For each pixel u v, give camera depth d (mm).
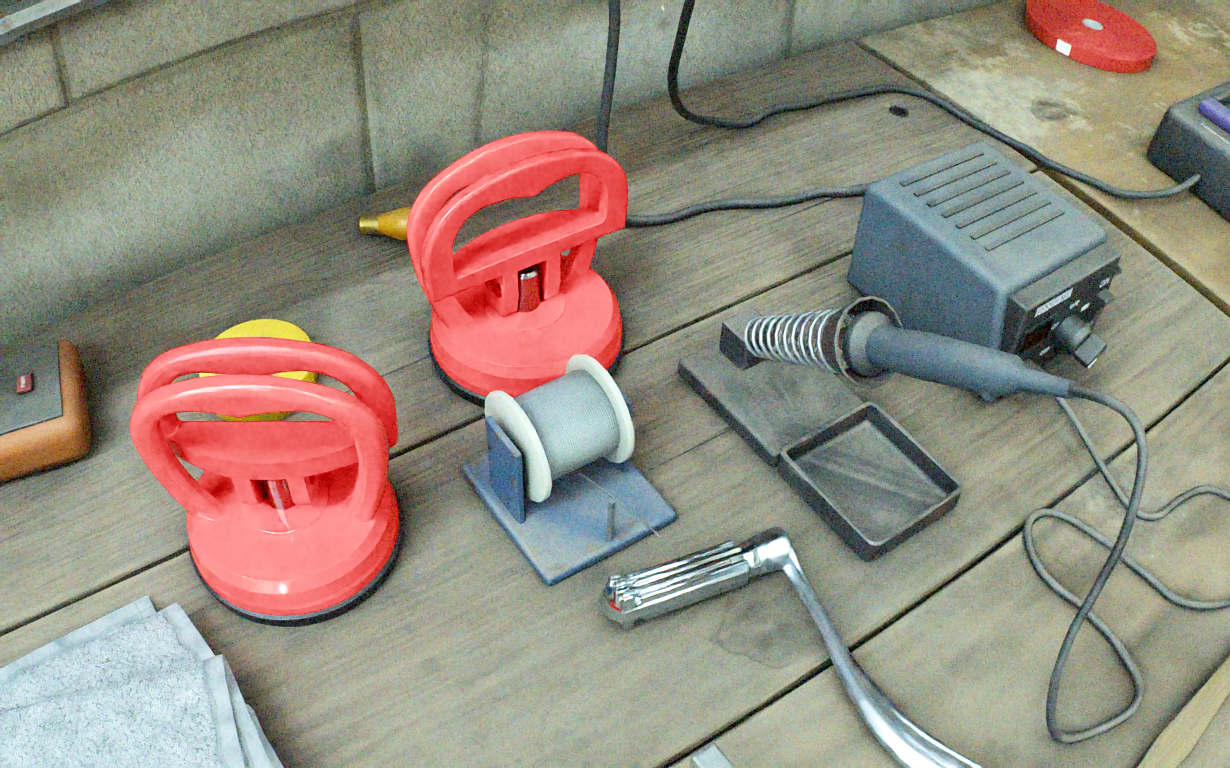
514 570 559
